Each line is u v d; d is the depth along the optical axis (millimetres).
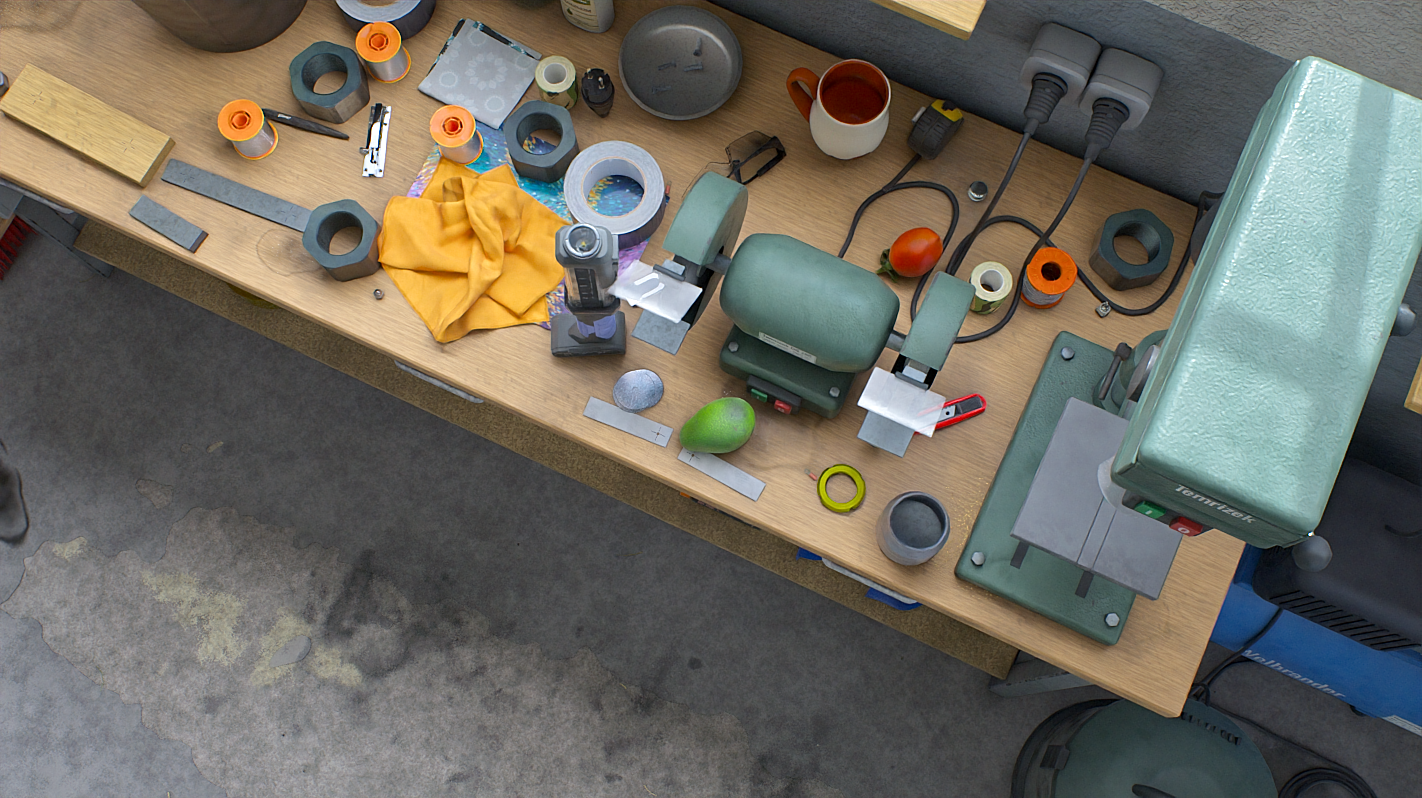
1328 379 994
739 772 2384
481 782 2383
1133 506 1140
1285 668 2157
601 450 1602
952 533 1573
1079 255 1653
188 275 2432
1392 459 2131
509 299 1625
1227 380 994
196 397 2545
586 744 2396
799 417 1606
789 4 1677
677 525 2324
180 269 2434
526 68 1706
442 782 2382
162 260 2438
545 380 1618
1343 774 2373
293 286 1646
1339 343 1000
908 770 2383
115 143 1670
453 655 2433
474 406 2374
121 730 2403
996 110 1692
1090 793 1983
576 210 1611
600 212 1664
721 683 2419
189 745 2399
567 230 1290
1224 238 1042
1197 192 1662
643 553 2474
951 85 1683
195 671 2428
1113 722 2028
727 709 2408
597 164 1630
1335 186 1029
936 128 1617
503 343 1629
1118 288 1635
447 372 1620
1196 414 988
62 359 2563
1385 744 2391
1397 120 1042
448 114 1636
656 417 1607
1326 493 976
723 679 2420
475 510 2493
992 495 1554
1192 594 1556
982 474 1589
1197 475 979
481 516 2491
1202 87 1460
